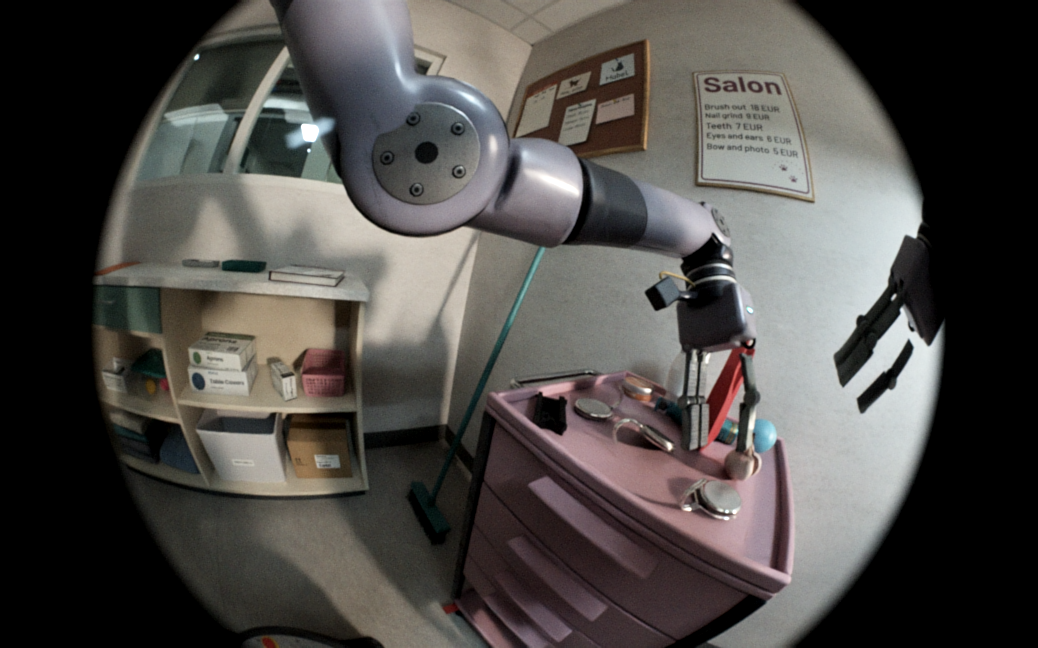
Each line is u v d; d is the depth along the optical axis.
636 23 0.506
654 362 0.591
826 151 0.192
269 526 0.460
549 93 0.890
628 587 0.161
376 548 0.628
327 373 0.882
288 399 0.626
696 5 0.269
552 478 0.260
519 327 0.987
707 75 0.383
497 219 0.153
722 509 0.163
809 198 0.268
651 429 0.295
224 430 0.581
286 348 0.808
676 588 0.125
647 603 0.138
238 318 0.641
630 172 0.643
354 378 0.772
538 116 0.939
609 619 0.160
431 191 0.120
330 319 0.913
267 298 0.717
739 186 0.405
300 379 0.770
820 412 0.258
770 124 0.294
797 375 0.317
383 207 0.116
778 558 0.080
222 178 0.454
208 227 0.462
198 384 0.389
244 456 0.504
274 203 0.644
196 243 0.436
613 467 0.256
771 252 0.370
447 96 0.096
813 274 0.291
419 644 0.306
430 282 1.169
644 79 0.542
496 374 1.082
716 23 0.263
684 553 0.132
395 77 0.080
